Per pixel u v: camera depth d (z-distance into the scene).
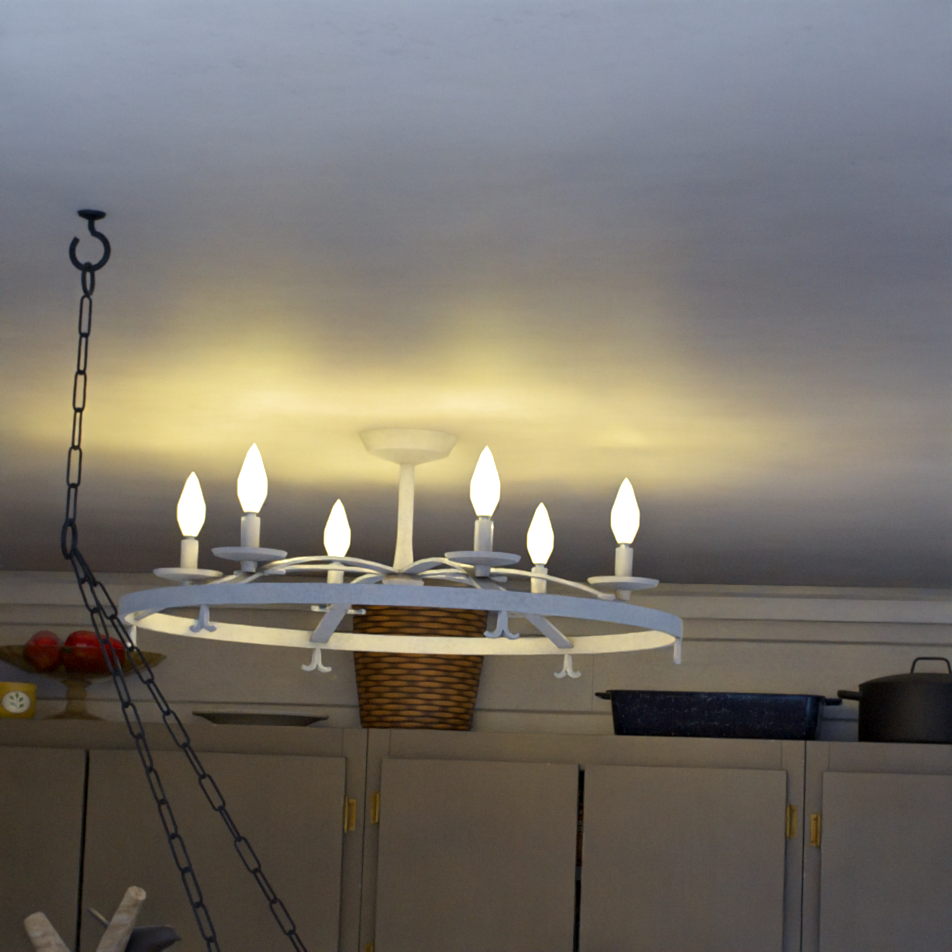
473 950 4.596
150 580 5.068
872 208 2.101
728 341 2.650
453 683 4.761
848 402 2.968
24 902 4.724
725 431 3.193
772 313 2.509
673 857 4.563
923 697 4.581
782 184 2.037
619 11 1.639
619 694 4.648
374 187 2.091
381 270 2.385
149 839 4.704
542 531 3.506
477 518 4.085
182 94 1.853
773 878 4.534
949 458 3.338
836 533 4.112
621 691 4.640
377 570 3.274
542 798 4.608
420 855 4.629
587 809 4.595
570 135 1.922
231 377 2.949
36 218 2.234
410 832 4.636
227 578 3.322
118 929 2.071
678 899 4.554
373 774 4.677
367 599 2.954
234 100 1.863
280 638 3.582
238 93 1.845
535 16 1.655
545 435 3.271
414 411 3.130
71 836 4.725
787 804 4.547
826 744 4.565
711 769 4.571
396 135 1.938
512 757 4.644
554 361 2.788
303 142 1.966
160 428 3.323
